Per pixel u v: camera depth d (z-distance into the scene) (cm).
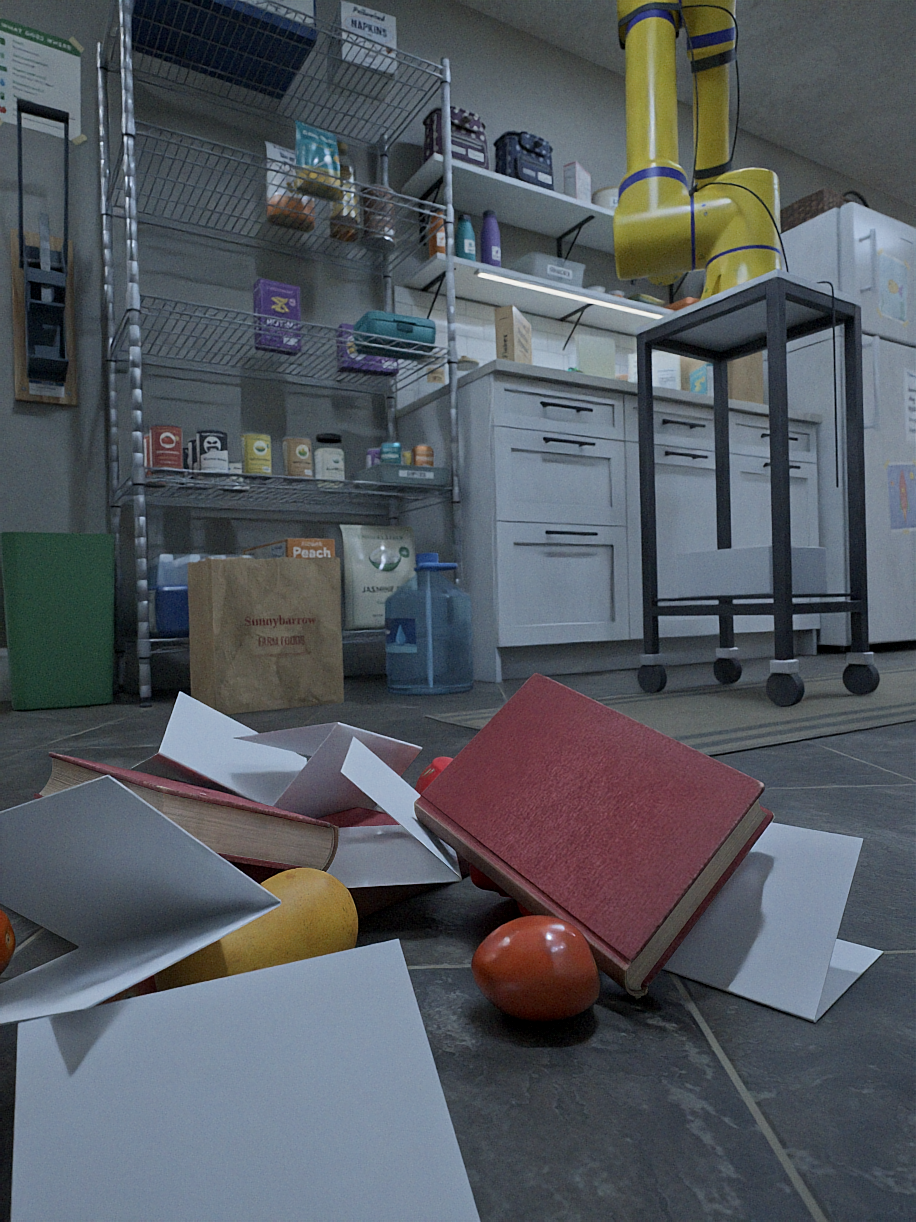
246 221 230.8
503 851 48.8
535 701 56.8
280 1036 28.6
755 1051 36.9
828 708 147.7
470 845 50.3
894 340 298.9
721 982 42.9
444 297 278.4
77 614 186.2
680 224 168.5
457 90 283.1
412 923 53.0
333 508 256.9
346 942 41.2
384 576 225.0
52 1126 24.8
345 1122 27.2
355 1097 27.8
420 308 273.3
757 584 159.5
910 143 379.8
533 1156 30.3
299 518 250.8
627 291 325.8
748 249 164.5
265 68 224.7
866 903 54.4
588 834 47.1
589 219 291.2
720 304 159.8
